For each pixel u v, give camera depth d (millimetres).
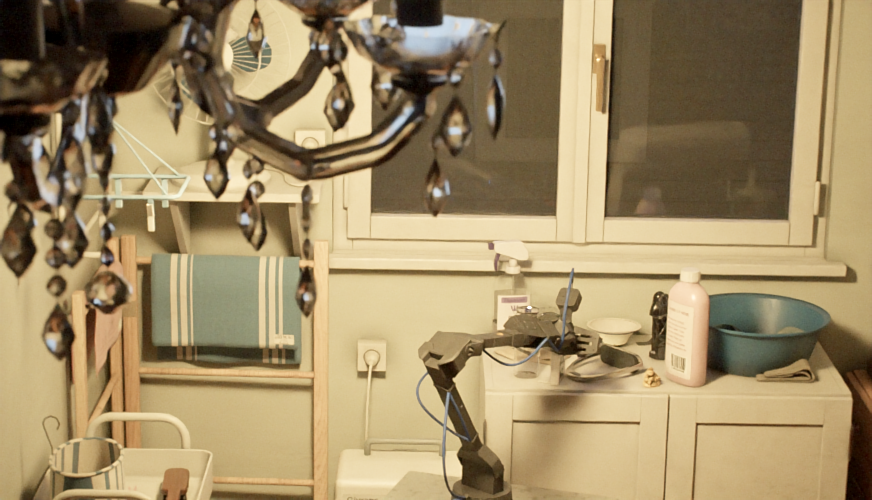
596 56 4557
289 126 4597
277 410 4782
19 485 3737
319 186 4444
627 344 4642
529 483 4358
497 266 4639
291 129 4599
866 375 4697
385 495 4469
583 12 4529
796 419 4309
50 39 1205
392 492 4224
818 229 4699
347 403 4777
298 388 4767
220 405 4778
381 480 4471
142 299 4708
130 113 4590
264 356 4717
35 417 3880
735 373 4421
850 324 4723
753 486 4360
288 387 4766
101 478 3653
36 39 1027
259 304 4617
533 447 4336
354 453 4629
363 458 4598
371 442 4609
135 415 3997
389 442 4609
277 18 4531
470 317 4719
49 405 4022
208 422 4790
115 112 1263
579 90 4577
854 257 4680
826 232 4693
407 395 4771
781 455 4341
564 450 4338
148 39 1214
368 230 4675
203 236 4667
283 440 4802
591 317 4719
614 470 4350
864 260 4682
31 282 3819
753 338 4353
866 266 4685
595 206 4660
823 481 4347
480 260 4637
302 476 4826
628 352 4434
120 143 4608
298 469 4822
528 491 4243
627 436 4329
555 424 4322
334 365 4751
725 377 4413
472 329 4727
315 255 4602
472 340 3889
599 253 4714
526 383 4348
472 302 4710
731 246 4710
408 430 4795
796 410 4304
